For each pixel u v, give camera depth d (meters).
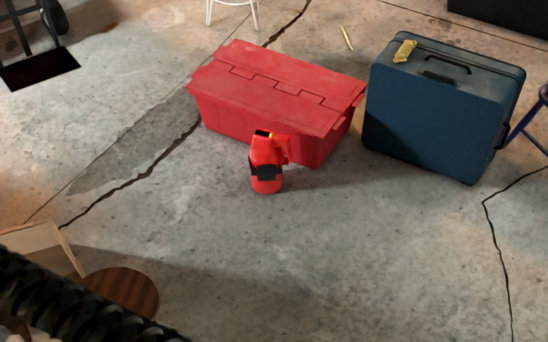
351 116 3.559
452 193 3.414
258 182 3.356
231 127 3.556
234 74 3.476
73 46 4.095
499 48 4.033
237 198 3.414
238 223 3.325
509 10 4.016
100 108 3.791
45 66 3.986
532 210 3.347
